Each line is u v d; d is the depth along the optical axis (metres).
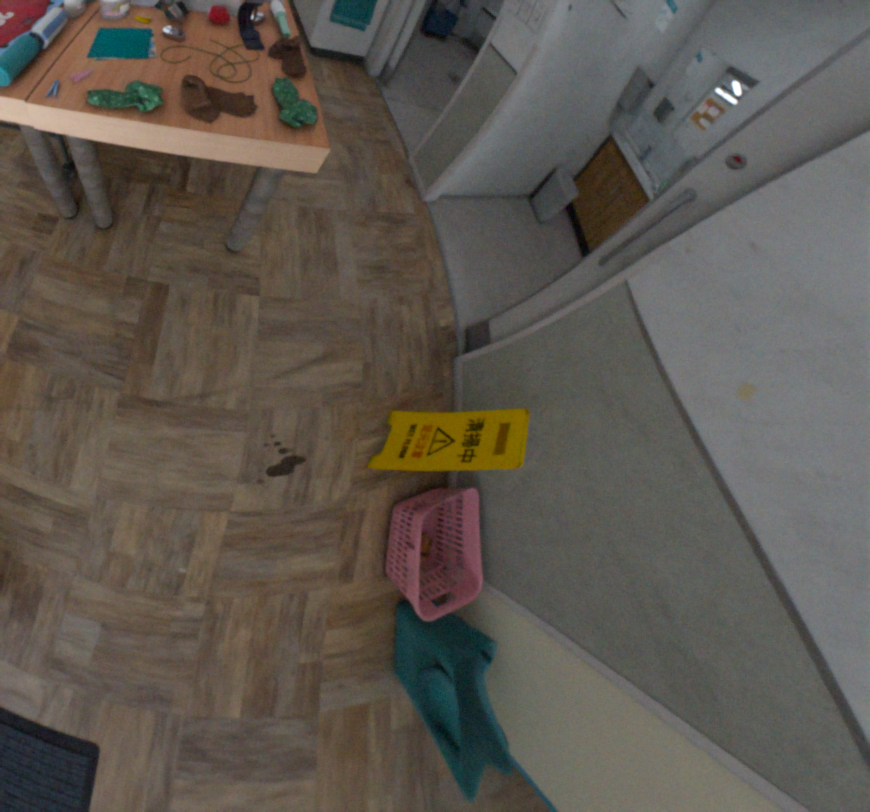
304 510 0.344
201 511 0.401
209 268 1.159
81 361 0.850
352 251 1.191
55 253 1.166
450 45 2.886
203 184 1.475
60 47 0.921
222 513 0.388
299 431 0.638
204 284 1.107
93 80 0.803
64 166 1.372
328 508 0.325
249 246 1.233
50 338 0.900
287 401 0.740
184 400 0.765
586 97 0.699
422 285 1.015
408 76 2.287
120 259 1.173
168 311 1.021
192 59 0.893
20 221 1.260
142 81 0.807
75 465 0.531
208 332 0.961
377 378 0.744
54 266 1.123
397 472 0.363
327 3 2.104
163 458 0.588
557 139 0.929
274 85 0.789
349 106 1.951
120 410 0.724
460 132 1.152
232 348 0.912
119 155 1.588
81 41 0.950
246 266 1.165
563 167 1.035
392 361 0.784
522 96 0.868
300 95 0.791
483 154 1.131
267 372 0.835
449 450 0.247
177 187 1.457
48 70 0.836
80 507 0.381
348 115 1.882
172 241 1.247
